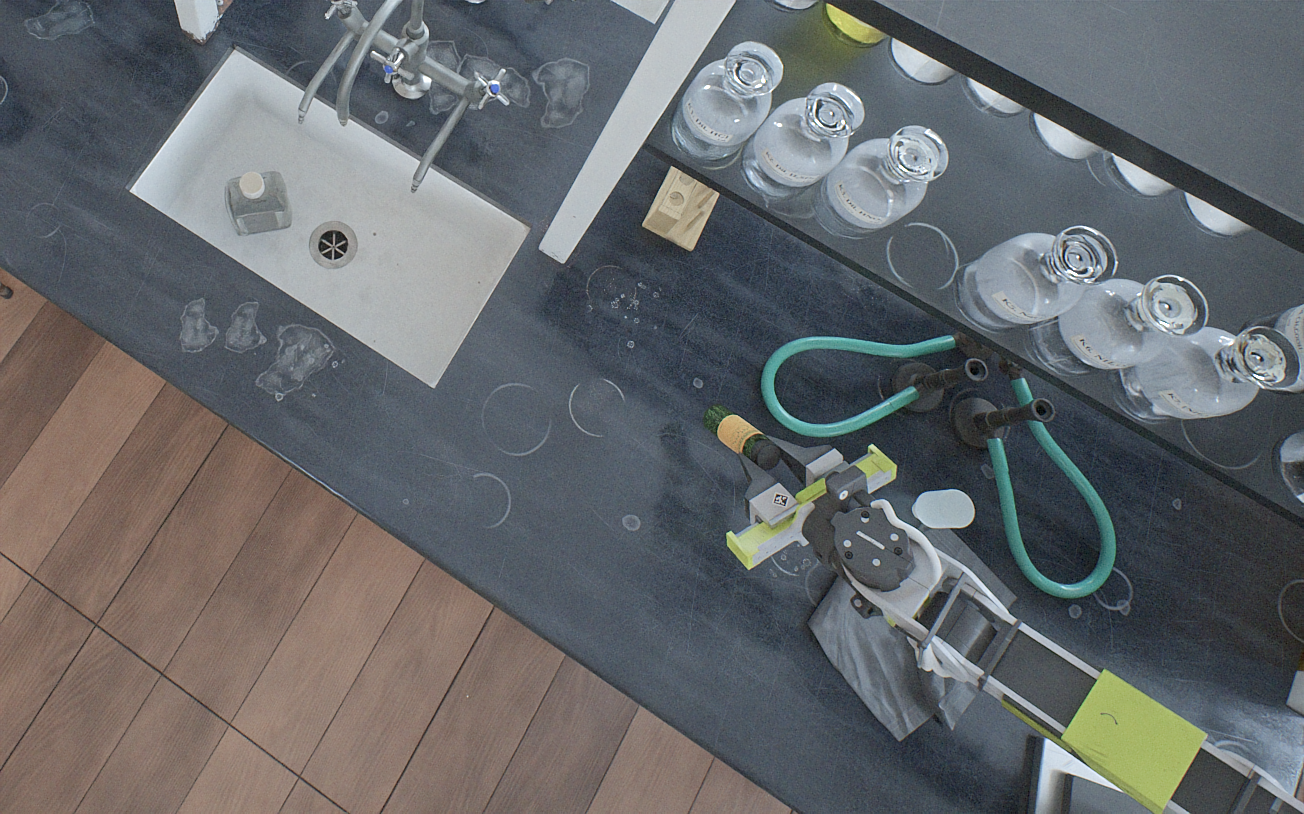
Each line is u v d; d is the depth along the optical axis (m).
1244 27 0.780
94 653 1.999
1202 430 1.004
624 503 1.311
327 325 1.387
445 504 1.312
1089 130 0.742
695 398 1.352
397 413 1.349
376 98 1.492
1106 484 1.314
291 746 1.945
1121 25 0.781
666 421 1.343
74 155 1.467
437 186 1.519
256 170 1.667
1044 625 1.262
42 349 2.188
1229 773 0.839
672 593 1.277
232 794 1.920
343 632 2.007
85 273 1.412
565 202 1.259
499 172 1.454
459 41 1.520
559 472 1.324
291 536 2.064
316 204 1.649
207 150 1.645
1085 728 0.888
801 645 1.257
